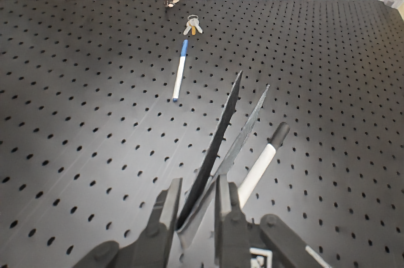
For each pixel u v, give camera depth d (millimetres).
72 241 221
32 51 371
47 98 319
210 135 340
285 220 272
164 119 334
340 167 337
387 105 456
